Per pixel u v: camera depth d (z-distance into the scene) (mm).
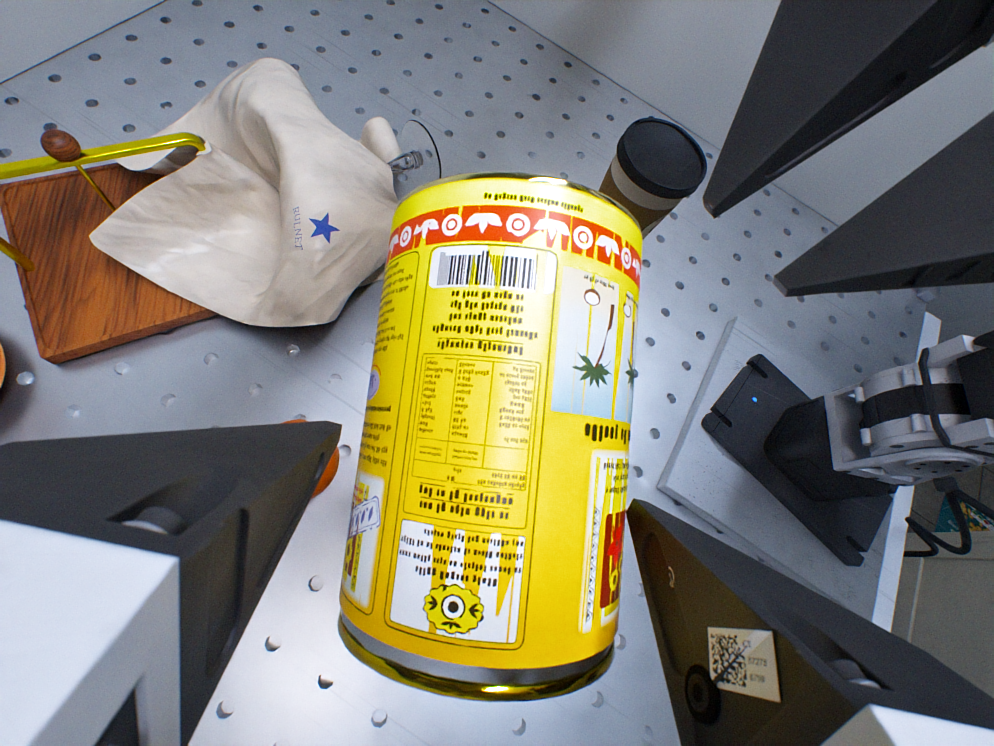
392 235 119
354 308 476
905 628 1054
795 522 473
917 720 51
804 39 87
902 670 64
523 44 688
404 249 109
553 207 99
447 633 87
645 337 539
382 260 442
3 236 429
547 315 96
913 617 1058
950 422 329
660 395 515
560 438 94
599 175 621
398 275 110
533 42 694
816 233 670
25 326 405
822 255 87
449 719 365
